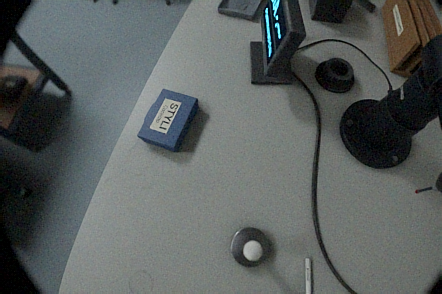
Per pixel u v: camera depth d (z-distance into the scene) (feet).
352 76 1.504
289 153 1.311
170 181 1.247
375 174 1.258
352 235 1.128
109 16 5.879
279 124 1.387
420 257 1.064
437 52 0.735
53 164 4.160
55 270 3.381
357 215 1.168
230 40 1.668
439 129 1.374
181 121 1.286
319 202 1.199
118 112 4.617
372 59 1.606
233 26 1.730
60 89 4.660
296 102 1.450
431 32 1.338
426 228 1.126
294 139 1.346
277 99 1.459
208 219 1.168
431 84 0.754
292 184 1.239
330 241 1.119
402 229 1.131
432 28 1.329
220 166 1.281
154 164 1.287
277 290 1.032
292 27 0.999
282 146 1.329
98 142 4.348
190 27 1.729
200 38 1.678
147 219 1.166
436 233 1.110
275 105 1.441
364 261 1.074
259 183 1.242
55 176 4.063
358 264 1.070
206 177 1.256
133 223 1.157
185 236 1.134
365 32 1.725
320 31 1.715
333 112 1.420
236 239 1.078
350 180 1.246
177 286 1.039
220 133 1.363
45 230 3.651
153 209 1.187
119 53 5.284
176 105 1.327
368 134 1.229
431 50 0.769
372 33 1.723
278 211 1.183
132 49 5.327
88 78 4.995
